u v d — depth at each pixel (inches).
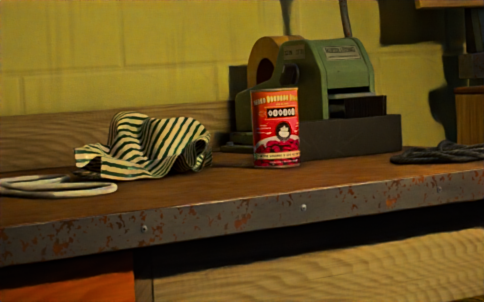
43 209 54.23
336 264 59.45
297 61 80.37
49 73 82.95
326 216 56.86
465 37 96.88
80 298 51.31
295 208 55.91
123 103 85.97
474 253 64.40
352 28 97.18
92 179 69.76
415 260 62.18
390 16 99.33
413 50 100.59
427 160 66.51
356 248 60.14
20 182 66.15
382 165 67.55
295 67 80.14
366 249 60.47
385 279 61.09
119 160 66.43
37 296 50.26
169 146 70.83
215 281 55.69
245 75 91.58
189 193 57.73
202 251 55.34
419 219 62.38
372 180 58.87
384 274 61.06
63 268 50.92
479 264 64.58
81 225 50.07
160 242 52.06
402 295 61.67
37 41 82.52
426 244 62.60
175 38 88.36
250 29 91.90
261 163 69.92
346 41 80.98
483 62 93.58
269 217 55.12
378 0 98.68
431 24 101.72
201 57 89.52
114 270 52.20
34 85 82.34
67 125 82.19
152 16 87.37
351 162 71.06
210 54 89.94
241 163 75.51
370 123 76.30
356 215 57.82
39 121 81.10
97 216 50.50
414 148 71.19
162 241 52.11
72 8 83.98
